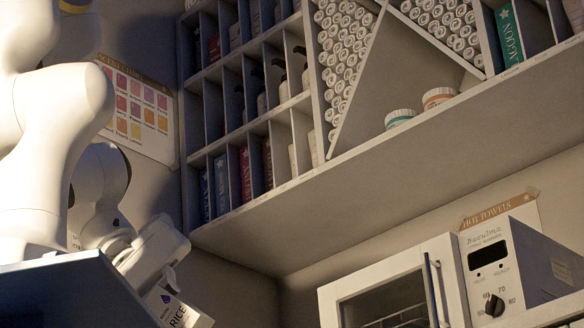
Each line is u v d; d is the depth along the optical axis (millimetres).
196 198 2625
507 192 2404
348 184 2393
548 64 2073
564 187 2314
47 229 1566
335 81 2421
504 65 2177
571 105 2197
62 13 1918
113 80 2598
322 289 2156
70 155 1654
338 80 2425
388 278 2058
